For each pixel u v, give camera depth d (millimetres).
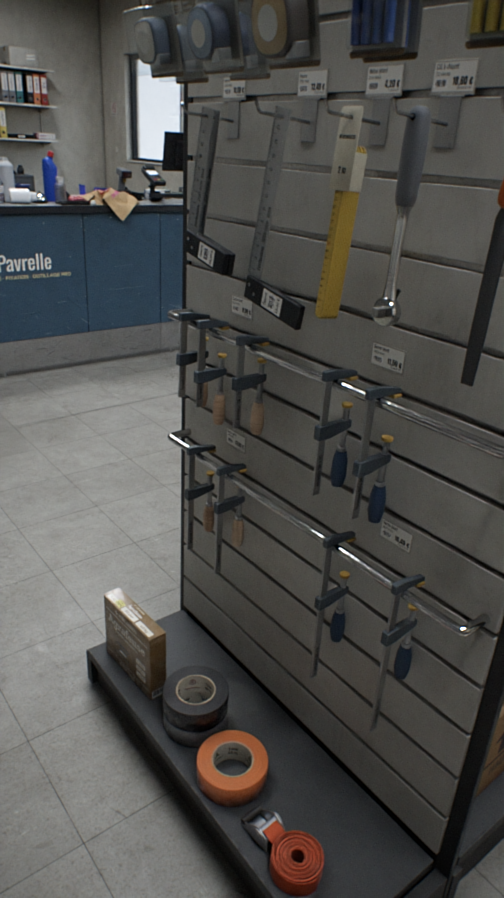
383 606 1125
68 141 8522
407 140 800
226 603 1563
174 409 3417
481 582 947
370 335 1010
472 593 965
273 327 1192
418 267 912
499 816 1252
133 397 3544
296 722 1448
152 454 2914
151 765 1465
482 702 1007
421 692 1098
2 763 1450
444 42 807
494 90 783
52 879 1230
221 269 1171
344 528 1161
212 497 1503
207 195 1188
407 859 1167
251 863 1146
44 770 1439
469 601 973
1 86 7559
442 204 860
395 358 979
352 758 1297
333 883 1122
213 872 1257
